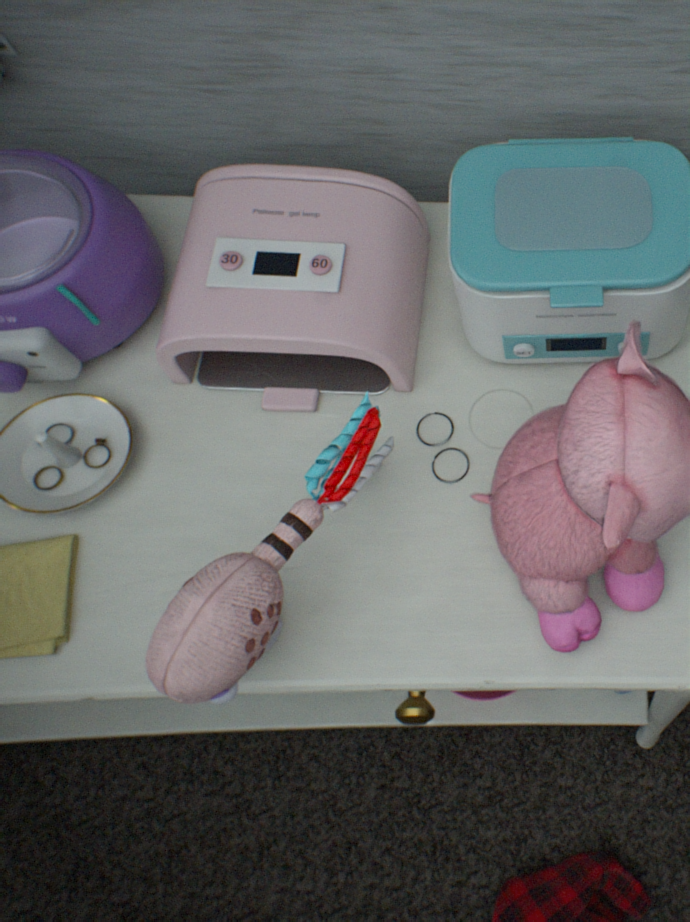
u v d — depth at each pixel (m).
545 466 0.659
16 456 0.784
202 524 0.768
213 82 0.871
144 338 0.838
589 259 0.719
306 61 0.845
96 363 0.827
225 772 1.401
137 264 0.792
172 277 0.864
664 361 0.833
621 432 0.579
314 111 0.899
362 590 0.746
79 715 1.149
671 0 0.783
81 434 0.796
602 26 0.806
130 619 0.737
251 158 0.961
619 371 0.595
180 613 0.622
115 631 0.733
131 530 0.766
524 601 0.742
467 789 1.390
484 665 0.722
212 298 0.755
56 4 0.803
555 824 1.372
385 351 0.763
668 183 0.749
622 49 0.828
